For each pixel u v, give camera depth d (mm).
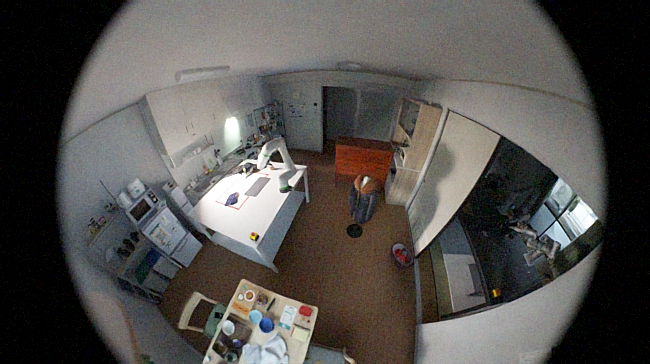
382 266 1833
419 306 1325
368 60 1396
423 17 281
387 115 3346
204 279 1422
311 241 2151
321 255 1974
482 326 406
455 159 1306
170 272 1235
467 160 1093
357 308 1397
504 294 595
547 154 262
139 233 919
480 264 914
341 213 2617
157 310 743
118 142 599
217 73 1017
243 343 605
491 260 910
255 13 303
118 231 637
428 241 1630
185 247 1449
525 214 892
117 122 519
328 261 1904
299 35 643
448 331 667
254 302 885
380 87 2972
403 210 2685
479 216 1410
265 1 241
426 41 494
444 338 658
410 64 1170
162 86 760
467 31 239
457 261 1537
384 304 1413
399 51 820
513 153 2501
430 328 896
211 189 1905
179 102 1135
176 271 1350
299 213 2584
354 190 1898
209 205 1543
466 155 1110
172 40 225
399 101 3062
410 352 888
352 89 4102
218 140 2330
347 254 1995
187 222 1908
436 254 1898
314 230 2314
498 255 928
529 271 623
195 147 1847
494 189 3334
